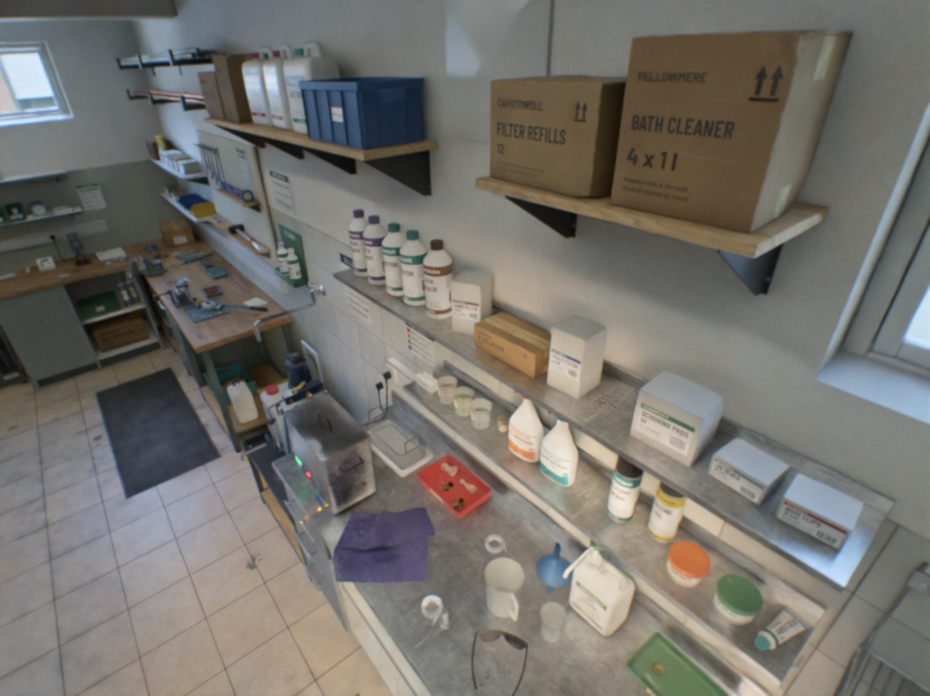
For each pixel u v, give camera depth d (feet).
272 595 8.127
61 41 12.456
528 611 4.818
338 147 4.708
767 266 2.823
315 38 5.957
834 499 2.649
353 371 8.793
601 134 2.586
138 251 14.618
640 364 3.827
